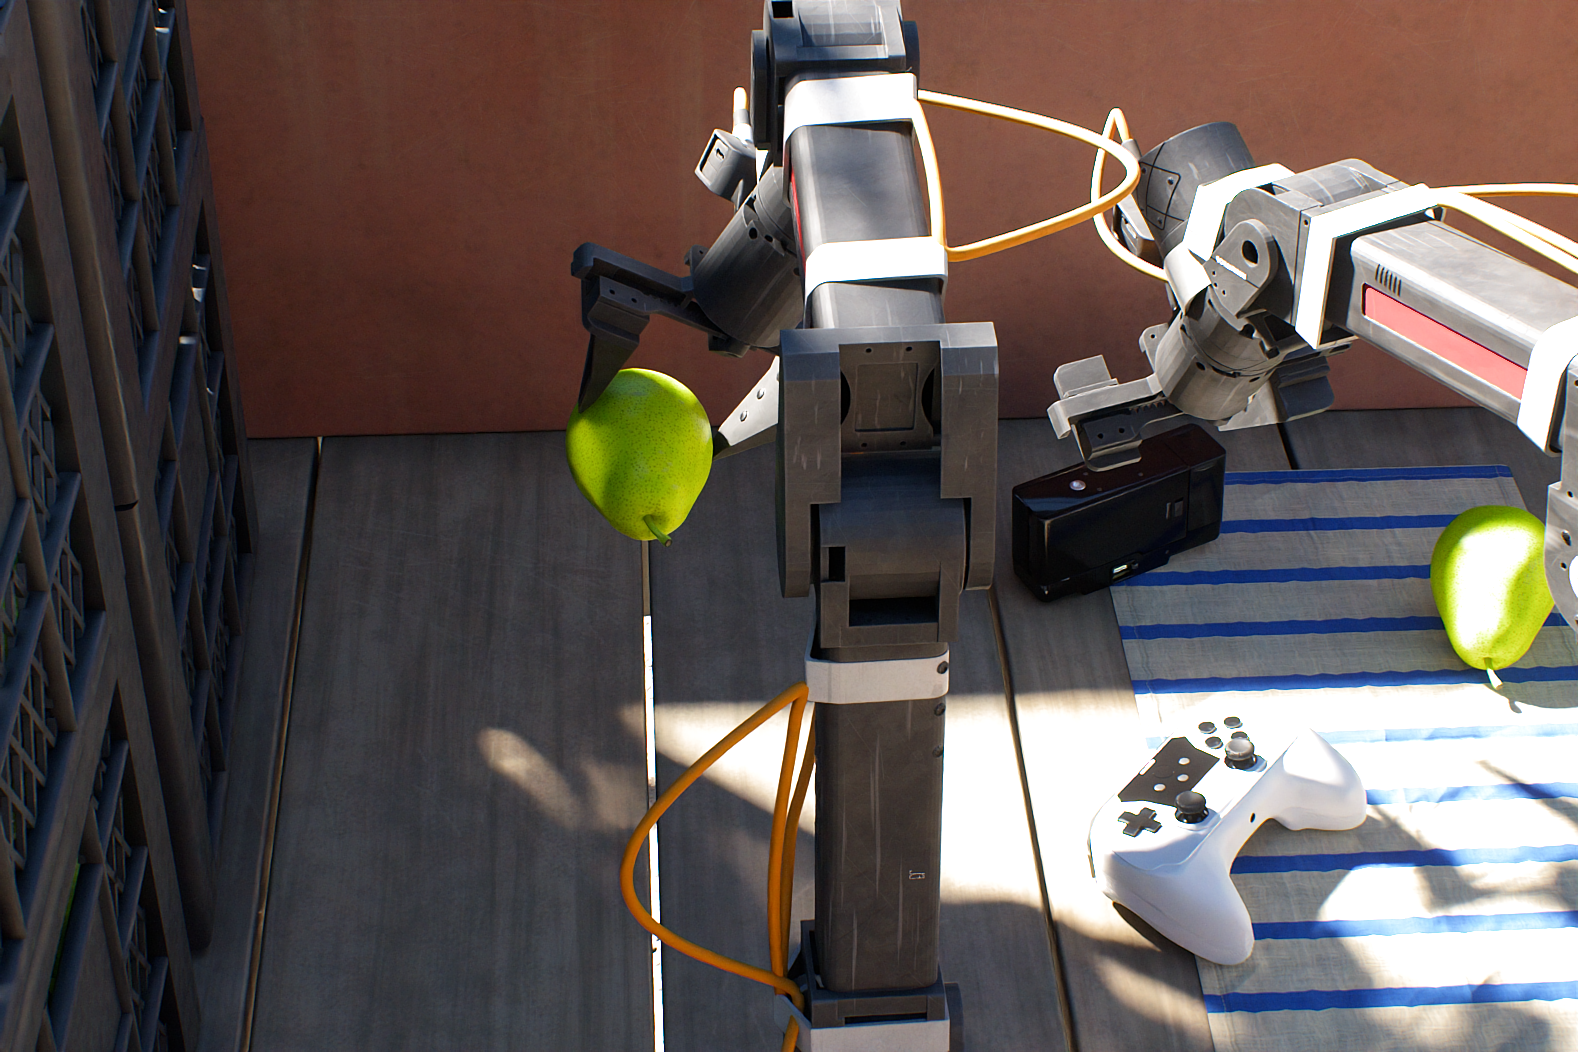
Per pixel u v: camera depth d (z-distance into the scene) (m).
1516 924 1.500
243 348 1.782
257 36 1.648
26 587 1.094
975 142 1.721
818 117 1.218
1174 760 1.537
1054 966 1.478
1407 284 1.246
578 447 1.431
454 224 1.735
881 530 1.129
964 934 1.492
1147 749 1.606
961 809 1.566
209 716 1.526
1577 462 1.149
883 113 1.215
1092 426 1.479
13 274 1.090
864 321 1.121
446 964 1.471
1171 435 1.719
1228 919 1.451
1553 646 1.679
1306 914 1.504
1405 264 1.251
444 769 1.587
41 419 1.147
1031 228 1.170
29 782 1.102
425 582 1.716
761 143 1.303
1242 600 1.710
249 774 1.582
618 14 1.653
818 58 1.245
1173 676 1.654
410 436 1.833
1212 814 1.490
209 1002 1.448
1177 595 1.713
